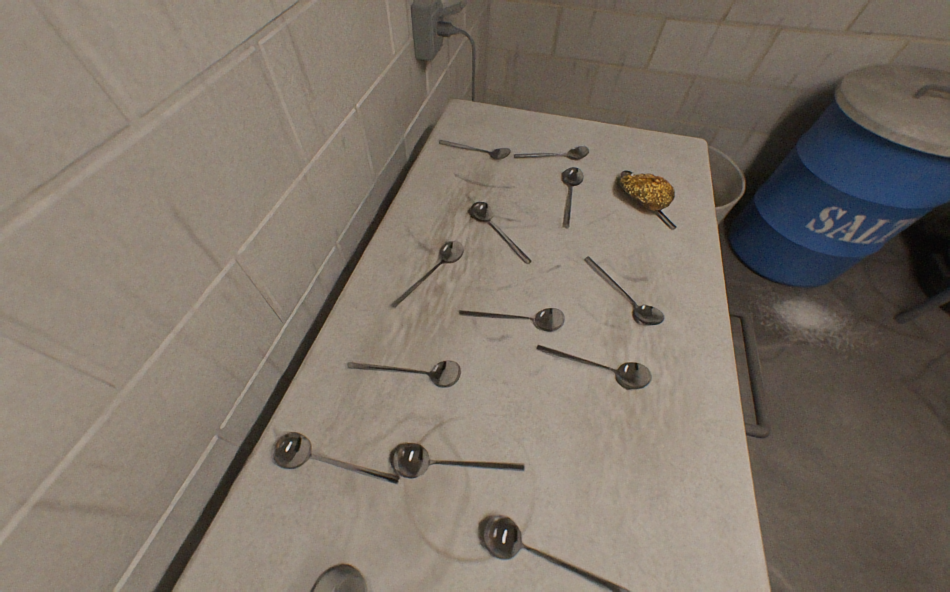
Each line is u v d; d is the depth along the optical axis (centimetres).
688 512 51.5
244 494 52.0
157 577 57.0
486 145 96.6
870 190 136.5
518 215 82.7
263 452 55.0
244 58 50.6
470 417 58.2
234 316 59.4
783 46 153.6
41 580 41.8
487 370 62.6
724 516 51.3
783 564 119.8
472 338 65.8
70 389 39.8
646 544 49.4
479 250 77.0
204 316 53.7
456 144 94.9
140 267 43.5
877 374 155.7
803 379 153.8
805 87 162.2
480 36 163.3
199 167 47.8
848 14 142.4
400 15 89.8
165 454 52.9
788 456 137.4
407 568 47.6
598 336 66.4
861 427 143.7
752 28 151.6
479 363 63.2
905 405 148.8
